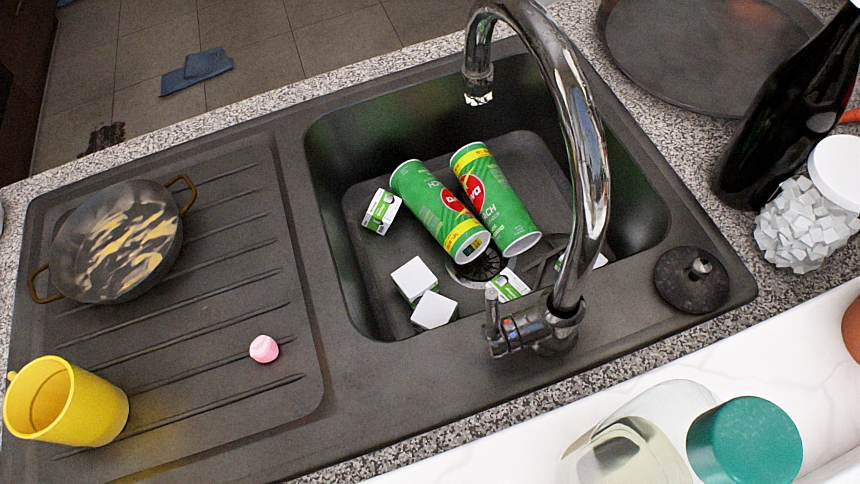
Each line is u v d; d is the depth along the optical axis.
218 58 2.237
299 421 0.486
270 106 0.723
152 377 0.530
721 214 0.549
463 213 0.716
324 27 2.269
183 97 2.134
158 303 0.577
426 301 0.683
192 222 0.634
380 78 0.720
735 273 0.508
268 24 2.337
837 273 0.495
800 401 0.305
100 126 2.109
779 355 0.322
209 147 0.691
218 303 0.568
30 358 0.551
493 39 0.744
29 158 2.031
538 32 0.278
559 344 0.462
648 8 0.743
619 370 0.475
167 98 2.145
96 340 0.561
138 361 0.541
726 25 0.707
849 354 0.315
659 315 0.496
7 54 1.972
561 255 0.694
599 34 0.692
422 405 0.478
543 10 0.283
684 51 0.686
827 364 0.314
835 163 0.408
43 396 0.472
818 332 0.326
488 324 0.400
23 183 0.708
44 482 0.480
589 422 0.317
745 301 0.491
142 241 0.620
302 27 2.292
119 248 0.619
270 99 0.731
